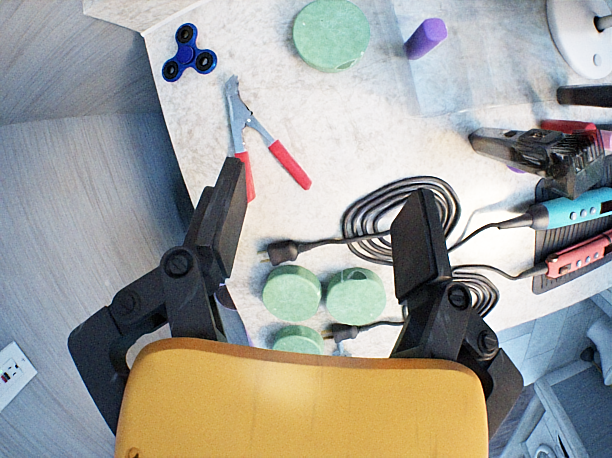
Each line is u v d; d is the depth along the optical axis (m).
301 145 0.285
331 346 0.382
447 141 0.263
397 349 0.088
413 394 0.055
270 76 0.263
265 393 0.052
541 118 0.234
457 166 0.271
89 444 0.301
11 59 0.163
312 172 0.295
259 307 0.370
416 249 0.095
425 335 0.073
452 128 0.258
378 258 0.321
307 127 0.278
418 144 0.269
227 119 0.284
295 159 0.292
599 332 1.174
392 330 0.359
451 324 0.073
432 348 0.069
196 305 0.068
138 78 0.429
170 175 0.793
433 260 0.084
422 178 0.276
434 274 0.083
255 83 0.267
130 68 0.370
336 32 0.218
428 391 0.055
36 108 0.307
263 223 0.323
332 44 0.223
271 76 0.262
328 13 0.212
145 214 0.655
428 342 0.070
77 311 0.395
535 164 0.156
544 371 1.456
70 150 0.436
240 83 0.268
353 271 0.320
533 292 0.310
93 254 0.467
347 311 0.324
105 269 0.491
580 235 0.269
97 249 0.480
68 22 0.175
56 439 0.247
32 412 0.231
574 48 0.181
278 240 0.329
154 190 0.707
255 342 0.398
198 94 0.277
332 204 0.305
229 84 0.268
